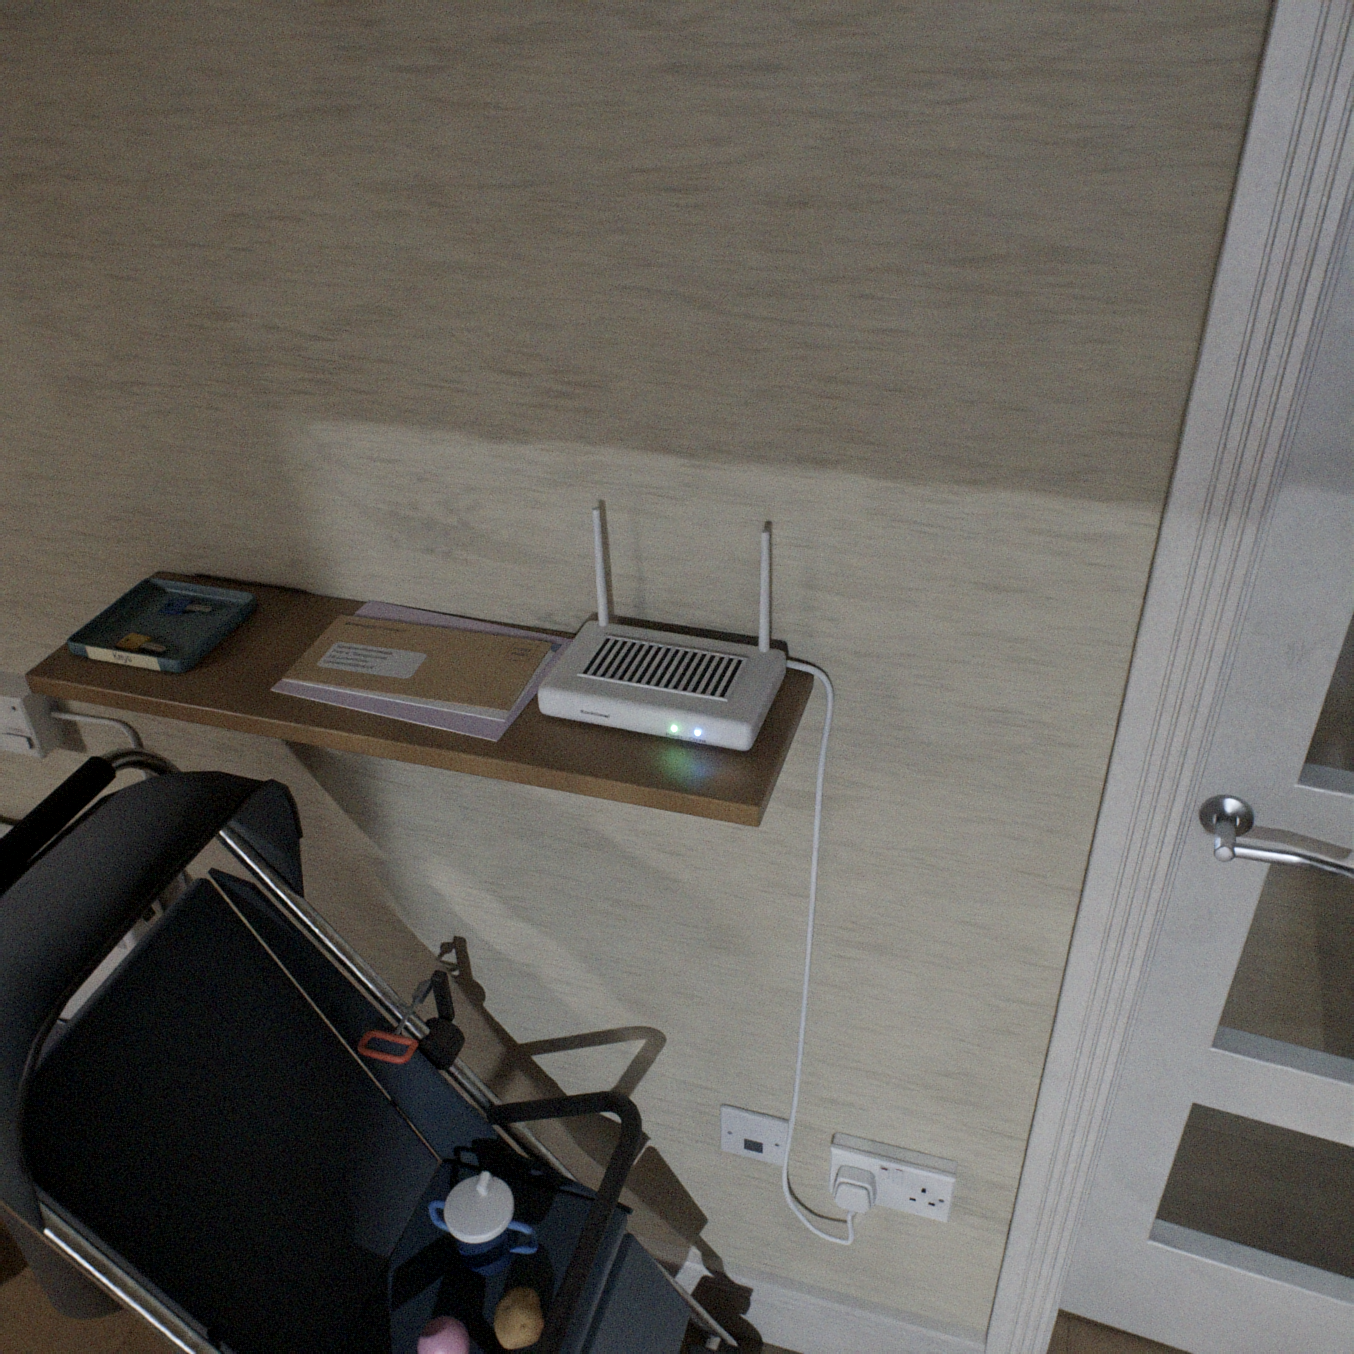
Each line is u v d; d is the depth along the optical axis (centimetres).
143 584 126.3
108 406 121.0
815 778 120.3
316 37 94.8
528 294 101.3
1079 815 113.4
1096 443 94.1
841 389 97.8
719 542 108.8
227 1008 130.7
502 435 109.4
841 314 94.5
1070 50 80.5
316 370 111.5
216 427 118.5
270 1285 127.1
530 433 108.5
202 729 143.5
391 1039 135.8
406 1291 136.8
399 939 154.3
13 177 109.8
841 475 101.8
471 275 101.8
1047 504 97.9
